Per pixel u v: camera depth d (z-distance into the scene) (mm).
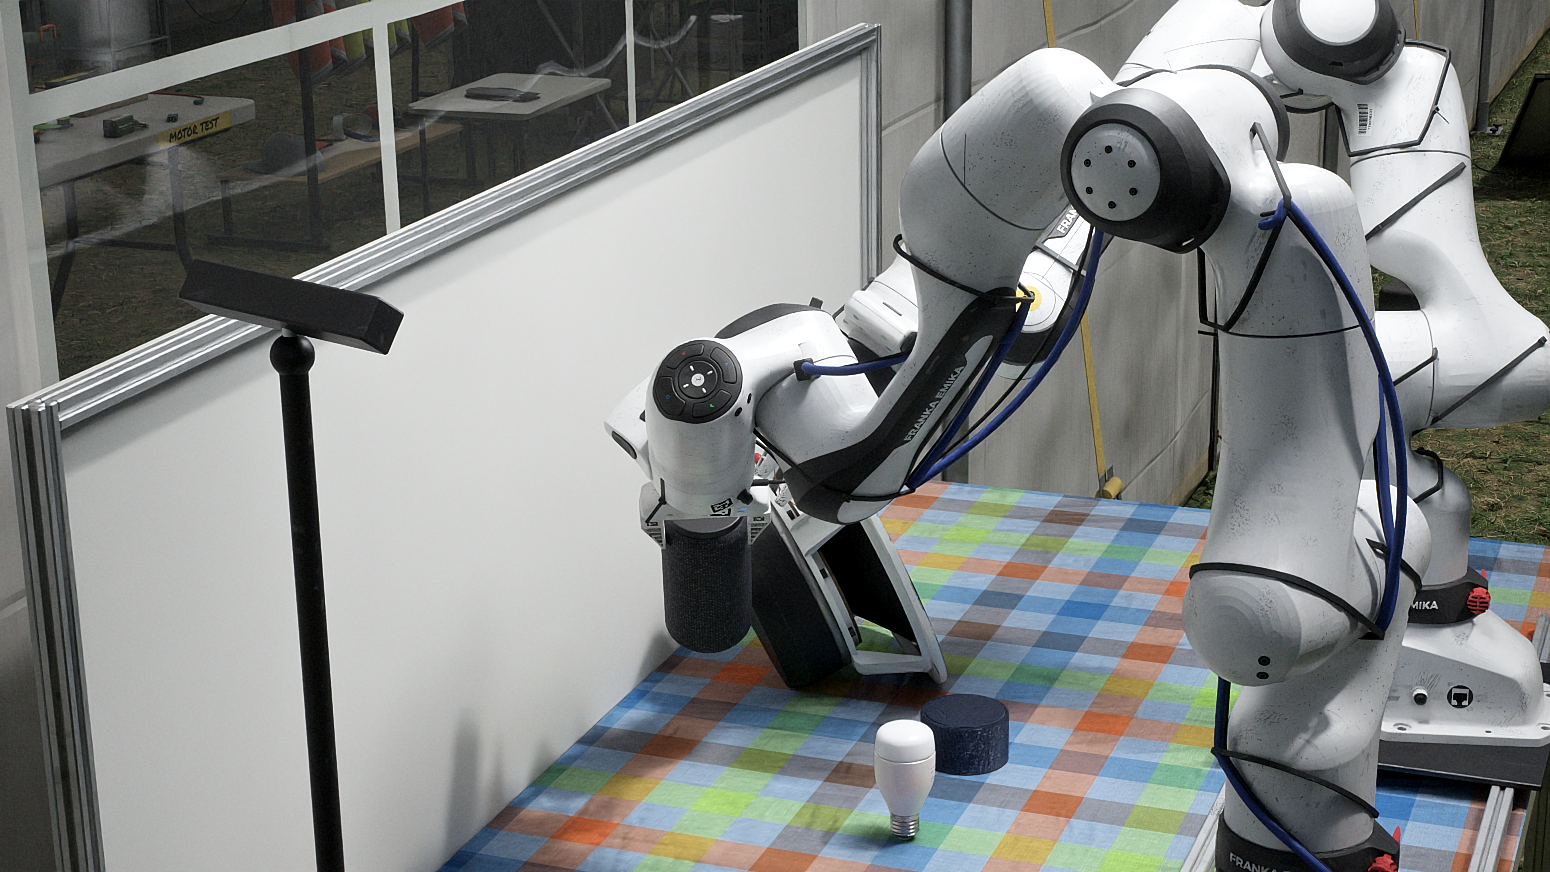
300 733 2011
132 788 1803
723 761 2458
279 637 1968
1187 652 2696
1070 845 2281
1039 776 2416
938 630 2764
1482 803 2348
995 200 1900
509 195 2214
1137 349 4917
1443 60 2406
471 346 2218
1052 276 2294
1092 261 2007
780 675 2639
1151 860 2251
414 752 2192
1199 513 3106
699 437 2018
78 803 1713
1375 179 2388
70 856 1730
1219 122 1802
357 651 2083
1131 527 3063
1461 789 2376
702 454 2040
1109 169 1772
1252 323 1805
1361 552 1842
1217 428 5621
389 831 2164
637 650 2625
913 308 2373
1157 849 2271
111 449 1741
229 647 1903
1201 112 1795
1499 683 2409
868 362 1994
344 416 2028
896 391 1990
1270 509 1808
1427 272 2376
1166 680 2627
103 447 1732
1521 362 2348
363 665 2095
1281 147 1886
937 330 1956
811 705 2580
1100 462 3777
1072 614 2802
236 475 1890
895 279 2387
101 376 1699
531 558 2371
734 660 2693
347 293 1545
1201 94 1811
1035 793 2382
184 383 1815
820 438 2030
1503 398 2353
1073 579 2903
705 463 2055
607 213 2454
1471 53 9007
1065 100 1861
